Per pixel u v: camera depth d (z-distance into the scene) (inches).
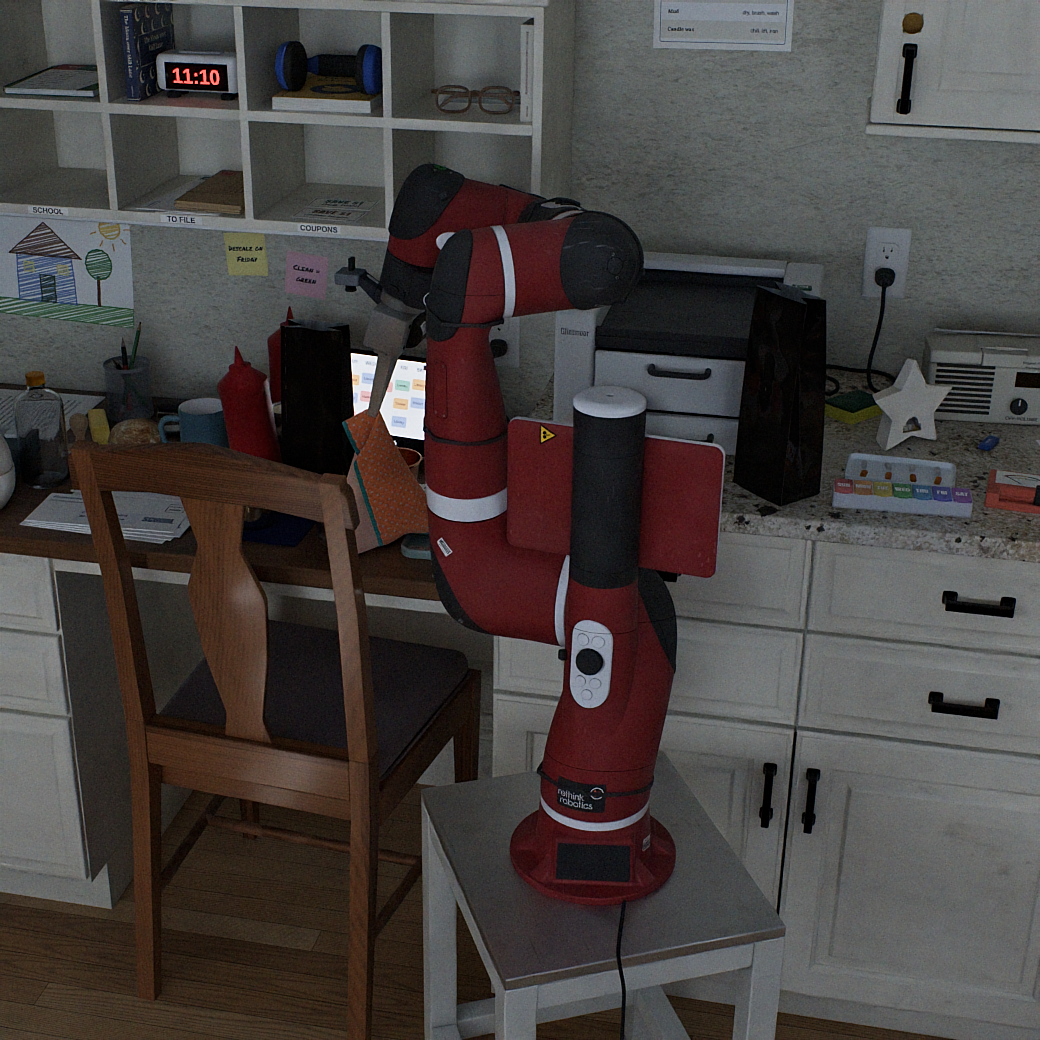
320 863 118.34
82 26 108.78
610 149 104.98
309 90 100.20
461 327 72.07
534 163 95.55
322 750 96.06
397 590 93.35
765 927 76.33
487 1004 93.08
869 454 92.62
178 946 109.95
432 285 72.87
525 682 95.24
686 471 72.14
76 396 118.99
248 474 85.73
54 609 100.53
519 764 97.39
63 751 104.88
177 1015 103.91
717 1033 102.83
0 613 101.31
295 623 123.56
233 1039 102.01
